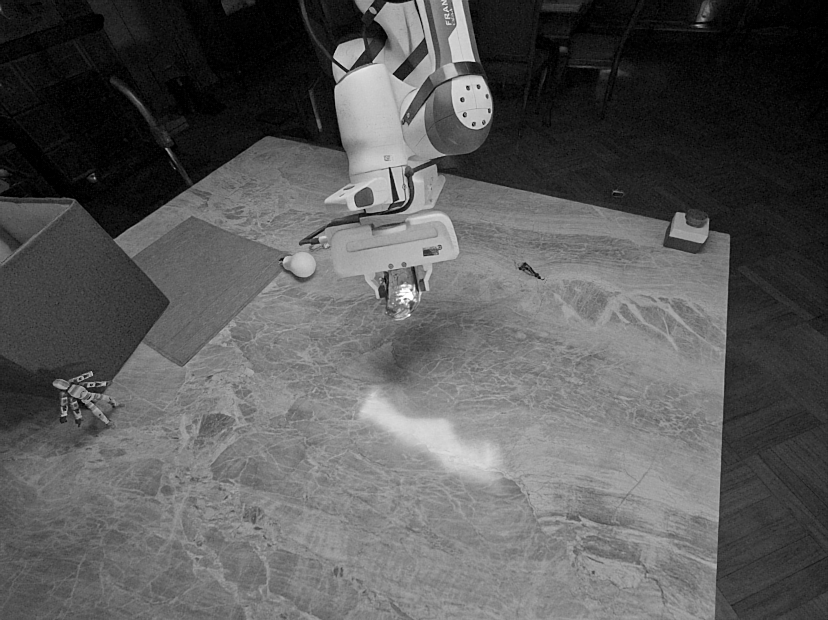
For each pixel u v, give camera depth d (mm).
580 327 752
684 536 520
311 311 834
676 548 512
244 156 1311
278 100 3870
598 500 556
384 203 523
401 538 544
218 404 705
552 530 536
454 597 497
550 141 2937
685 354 696
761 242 2079
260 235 1021
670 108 3125
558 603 485
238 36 3804
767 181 2415
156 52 3592
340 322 807
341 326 800
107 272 722
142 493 613
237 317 839
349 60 777
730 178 2465
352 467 613
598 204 999
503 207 1017
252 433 663
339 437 647
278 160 1275
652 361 692
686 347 705
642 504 548
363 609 496
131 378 757
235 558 544
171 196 2853
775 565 1189
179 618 505
